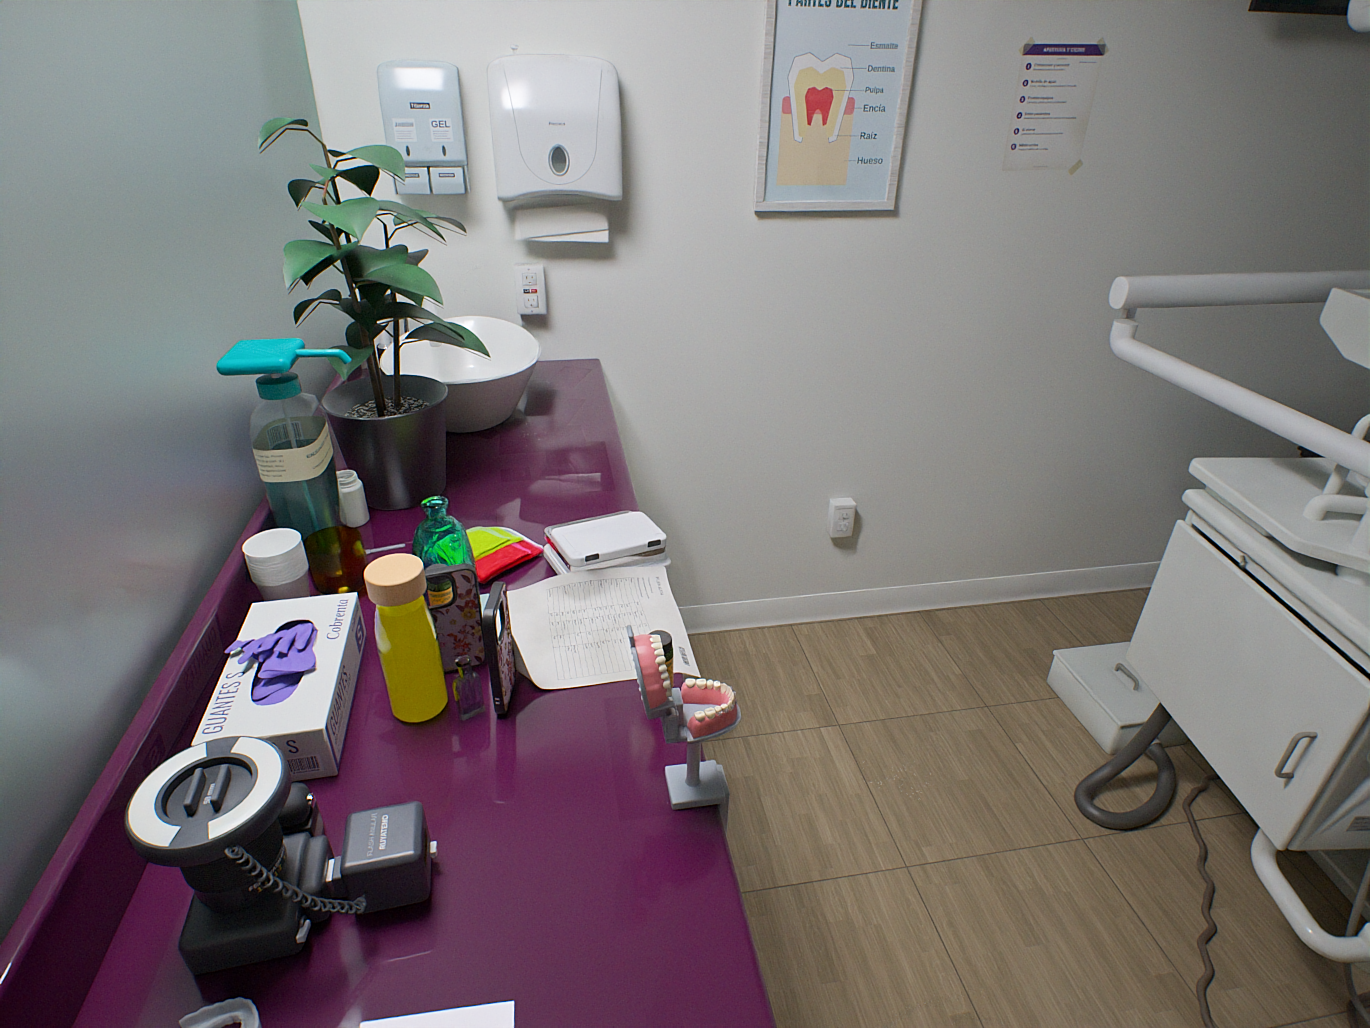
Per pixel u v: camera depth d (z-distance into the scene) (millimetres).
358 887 668
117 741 749
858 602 2584
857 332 2118
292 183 1165
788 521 2383
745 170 1862
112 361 790
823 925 1664
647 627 1057
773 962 1593
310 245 1130
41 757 639
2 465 619
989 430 2348
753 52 1742
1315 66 1977
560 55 1636
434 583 990
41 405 673
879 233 1994
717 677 2337
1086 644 2496
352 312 1168
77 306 736
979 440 2360
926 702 2257
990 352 2219
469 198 1787
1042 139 1948
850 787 1986
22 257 661
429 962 661
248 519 1114
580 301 1946
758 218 1923
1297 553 1427
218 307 1063
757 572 2458
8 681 608
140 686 798
